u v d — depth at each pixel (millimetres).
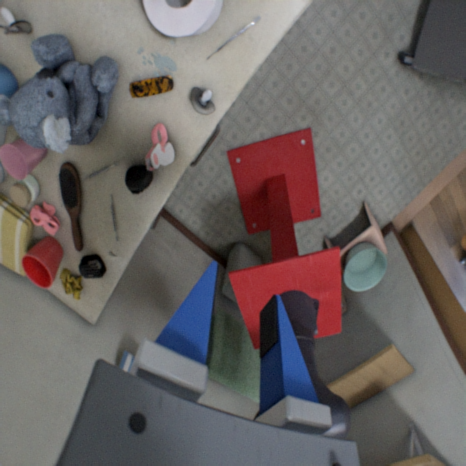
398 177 1348
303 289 807
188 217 1565
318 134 1273
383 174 1349
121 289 1065
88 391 75
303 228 1562
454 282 1737
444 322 1044
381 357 900
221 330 1227
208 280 151
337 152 1312
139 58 444
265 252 1667
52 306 800
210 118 504
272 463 92
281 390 130
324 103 1191
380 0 923
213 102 488
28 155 473
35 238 688
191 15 334
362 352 1255
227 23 411
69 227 658
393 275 1313
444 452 752
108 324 938
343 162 1337
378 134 1239
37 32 413
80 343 815
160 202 607
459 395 789
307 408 122
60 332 778
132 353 950
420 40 903
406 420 894
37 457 569
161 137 527
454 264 1644
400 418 918
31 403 614
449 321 1025
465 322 963
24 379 630
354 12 960
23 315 709
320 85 1148
